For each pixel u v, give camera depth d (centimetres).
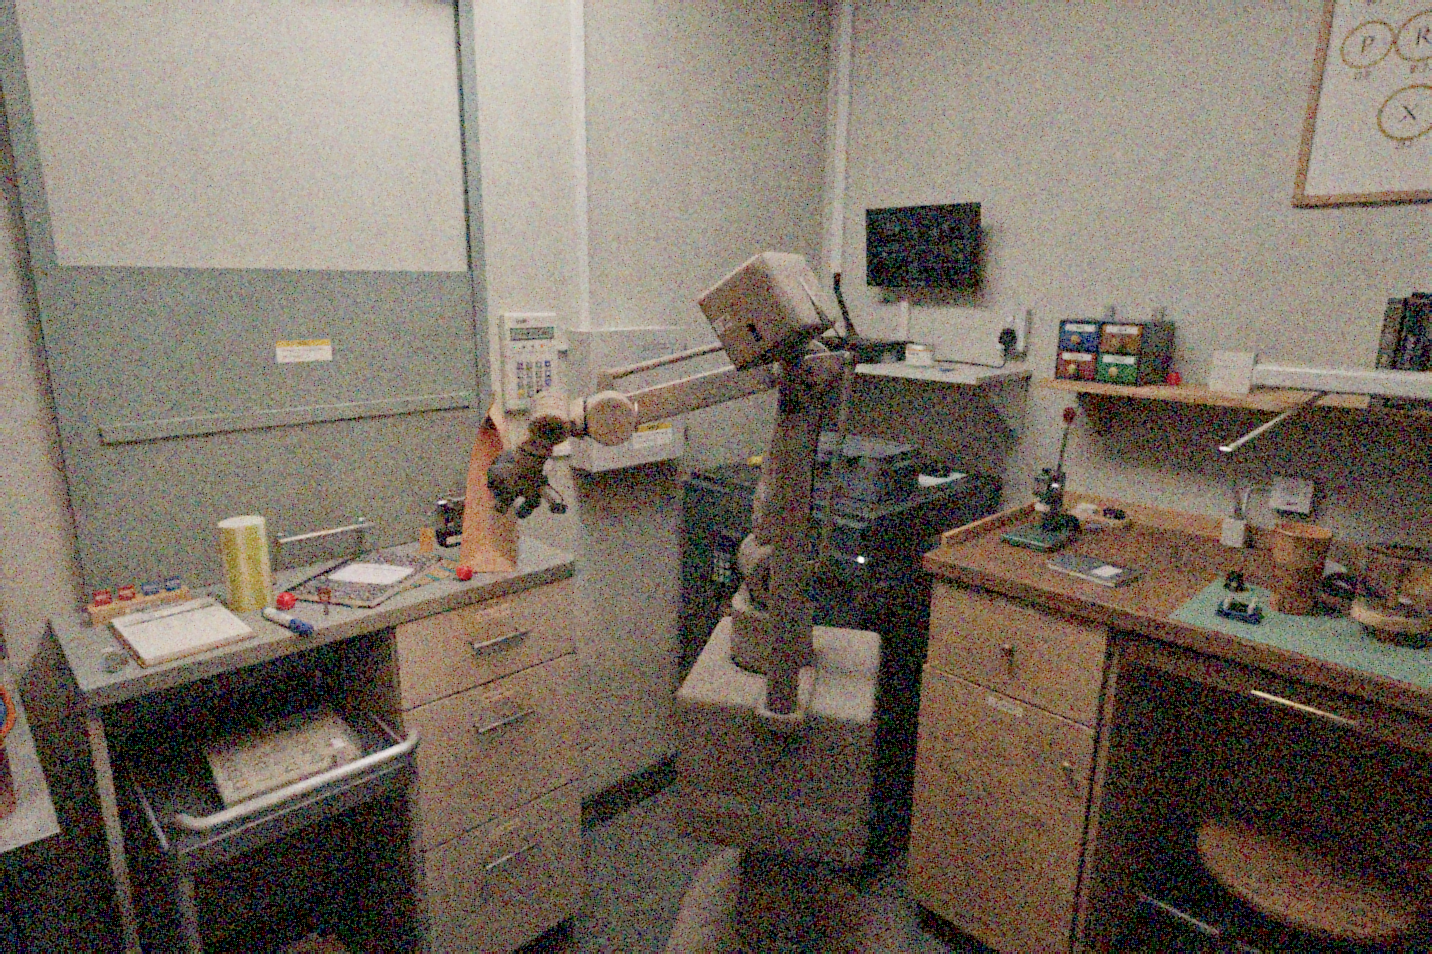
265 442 159.0
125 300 140.0
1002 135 217.6
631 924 200.9
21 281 131.8
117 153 137.4
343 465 170.0
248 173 151.0
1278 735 187.1
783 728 133.1
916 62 232.1
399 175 169.6
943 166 230.8
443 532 179.4
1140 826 185.4
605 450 205.1
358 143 163.1
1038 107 209.9
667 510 237.5
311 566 167.5
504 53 180.7
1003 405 215.4
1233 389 177.2
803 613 147.2
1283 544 146.2
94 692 117.7
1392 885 144.4
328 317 163.0
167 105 141.0
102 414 140.5
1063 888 168.5
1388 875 147.0
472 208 179.0
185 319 146.5
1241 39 177.3
